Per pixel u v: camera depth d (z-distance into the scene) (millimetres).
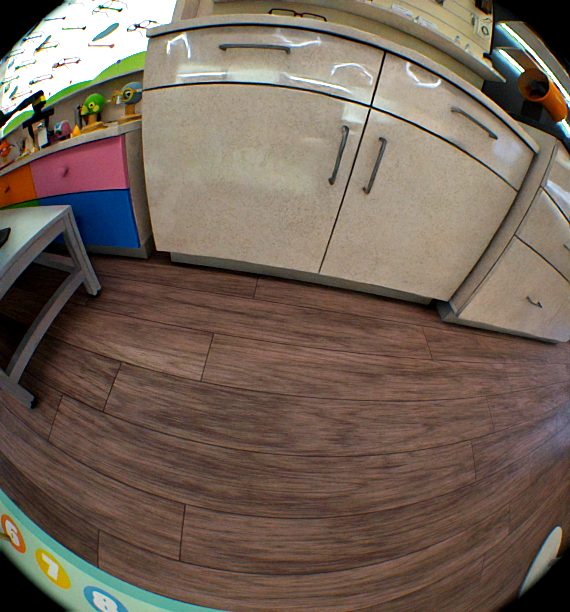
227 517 346
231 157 492
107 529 238
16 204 485
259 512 365
